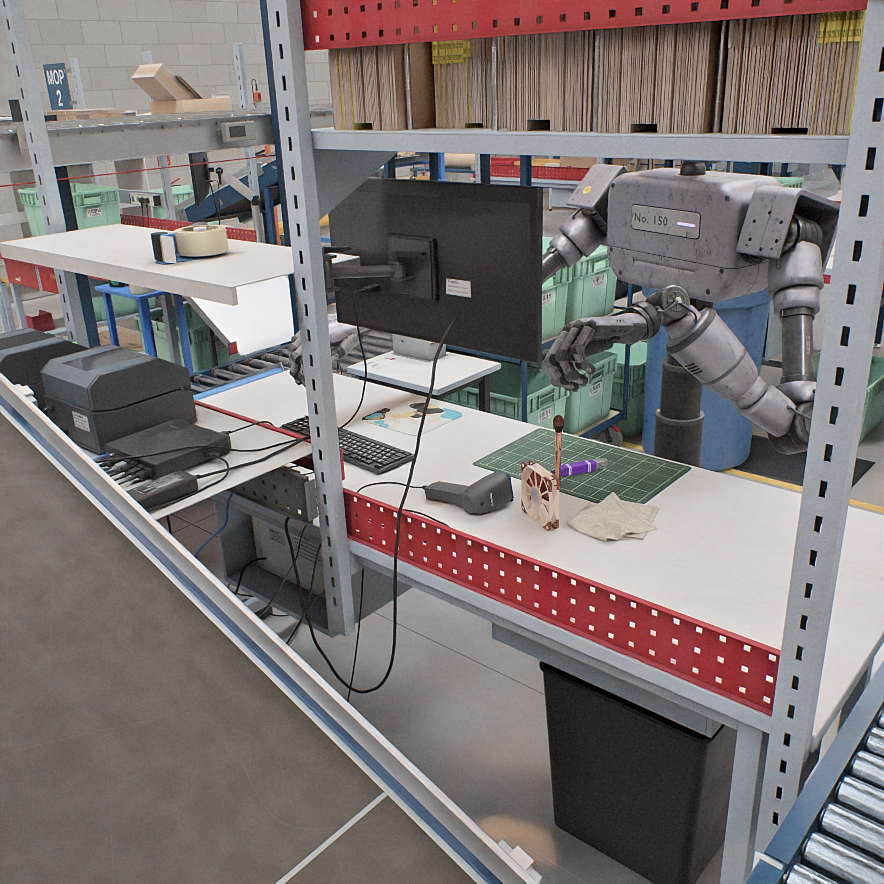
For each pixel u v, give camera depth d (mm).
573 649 1563
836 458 1086
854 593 1603
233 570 2709
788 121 1054
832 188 8143
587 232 2783
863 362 1029
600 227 2809
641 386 4550
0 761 1002
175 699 1117
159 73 4593
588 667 1765
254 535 2694
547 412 3961
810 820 1135
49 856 930
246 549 2731
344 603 1903
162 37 8687
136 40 8494
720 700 1357
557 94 1263
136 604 1228
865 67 933
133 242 2045
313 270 1625
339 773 1081
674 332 2092
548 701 2105
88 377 1780
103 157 2881
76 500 1369
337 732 1133
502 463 2191
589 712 2023
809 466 1112
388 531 1780
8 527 1294
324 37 1474
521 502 1951
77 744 1039
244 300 4653
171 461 1698
